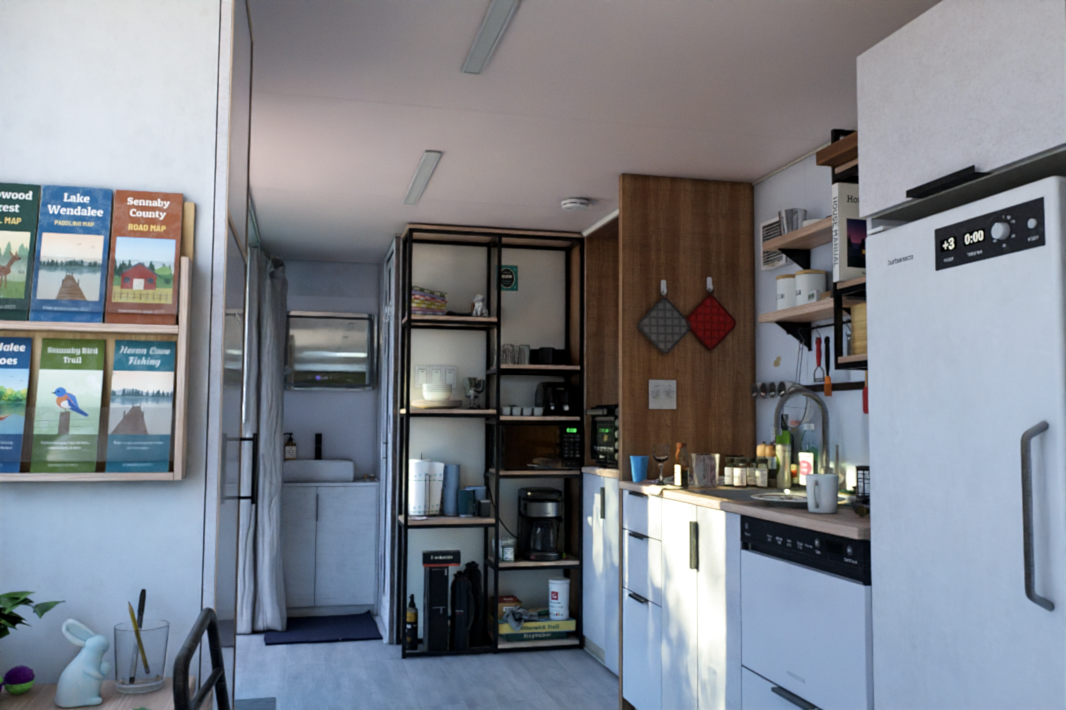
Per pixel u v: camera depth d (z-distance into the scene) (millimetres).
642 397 3645
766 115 2985
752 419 3752
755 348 3776
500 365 4684
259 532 4994
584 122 3068
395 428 4838
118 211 1505
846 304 2860
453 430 4911
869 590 2037
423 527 4538
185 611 1506
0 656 1438
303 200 4184
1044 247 1546
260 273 5113
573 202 4084
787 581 2355
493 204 4235
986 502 1664
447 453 4896
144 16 1551
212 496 1529
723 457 3711
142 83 1543
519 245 5038
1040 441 1545
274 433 5067
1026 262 1584
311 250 5415
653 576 3255
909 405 1883
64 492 1474
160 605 1497
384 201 4192
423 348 4902
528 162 3545
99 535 1482
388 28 2344
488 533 4920
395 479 4821
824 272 3213
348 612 5463
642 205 3698
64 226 1476
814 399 3030
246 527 4962
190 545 1514
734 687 2629
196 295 1542
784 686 2358
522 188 3941
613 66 2583
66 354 1472
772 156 3443
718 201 3779
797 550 2311
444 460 4889
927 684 1809
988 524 1658
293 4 2212
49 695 1351
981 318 1687
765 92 2778
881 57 2017
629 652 3475
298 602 5377
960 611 1723
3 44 1496
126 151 1530
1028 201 1580
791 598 2334
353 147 3367
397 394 4852
